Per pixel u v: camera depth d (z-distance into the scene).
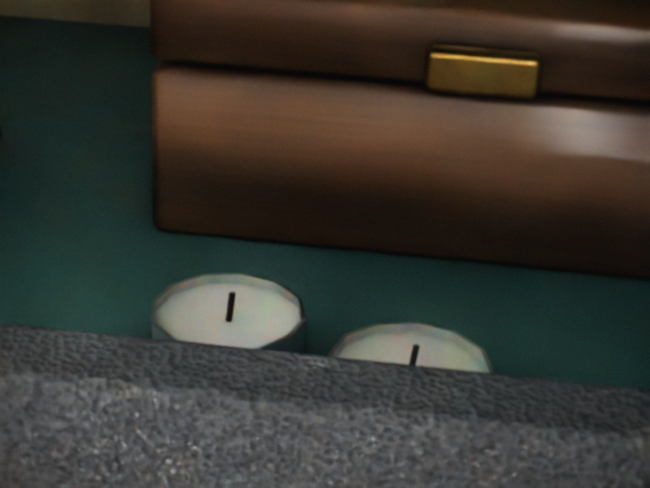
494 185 0.380
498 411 0.240
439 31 0.362
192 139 0.387
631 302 0.377
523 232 0.386
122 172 0.438
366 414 0.240
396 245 0.394
